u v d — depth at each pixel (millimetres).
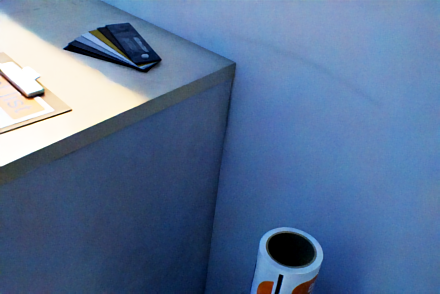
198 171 1039
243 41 938
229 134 1052
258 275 874
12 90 806
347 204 922
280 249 919
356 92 826
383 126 817
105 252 923
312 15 826
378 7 750
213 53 986
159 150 911
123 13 1105
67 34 996
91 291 943
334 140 889
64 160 749
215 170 1088
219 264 1241
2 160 672
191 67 931
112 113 786
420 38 726
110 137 801
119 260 967
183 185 1020
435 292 868
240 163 1063
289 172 984
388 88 787
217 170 1095
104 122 772
